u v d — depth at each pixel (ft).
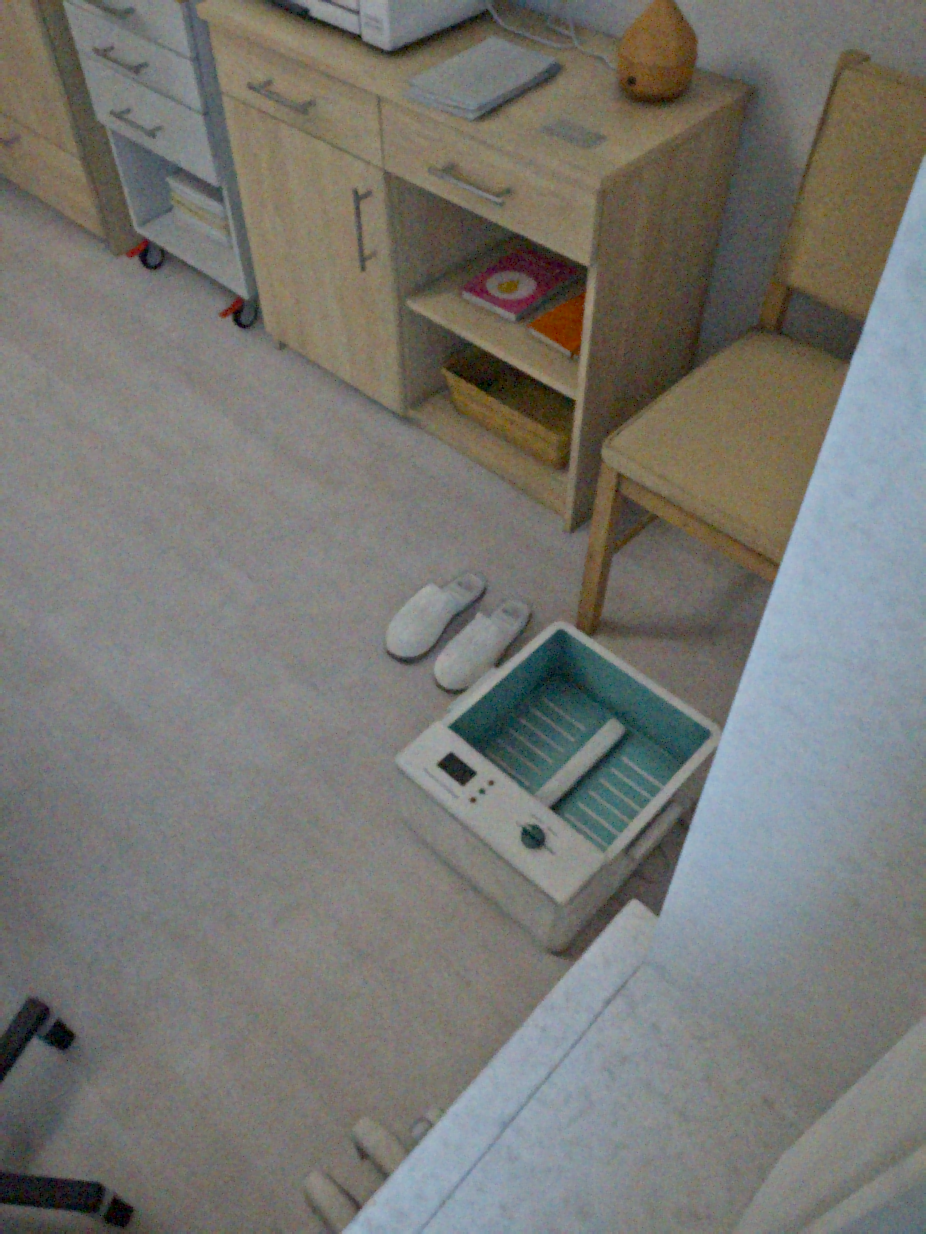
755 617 6.525
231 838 5.545
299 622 6.531
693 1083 1.814
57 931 5.217
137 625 6.527
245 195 7.325
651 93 5.379
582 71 5.731
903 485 0.912
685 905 1.691
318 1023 4.906
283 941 5.170
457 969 5.069
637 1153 1.743
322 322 7.575
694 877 1.613
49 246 9.504
